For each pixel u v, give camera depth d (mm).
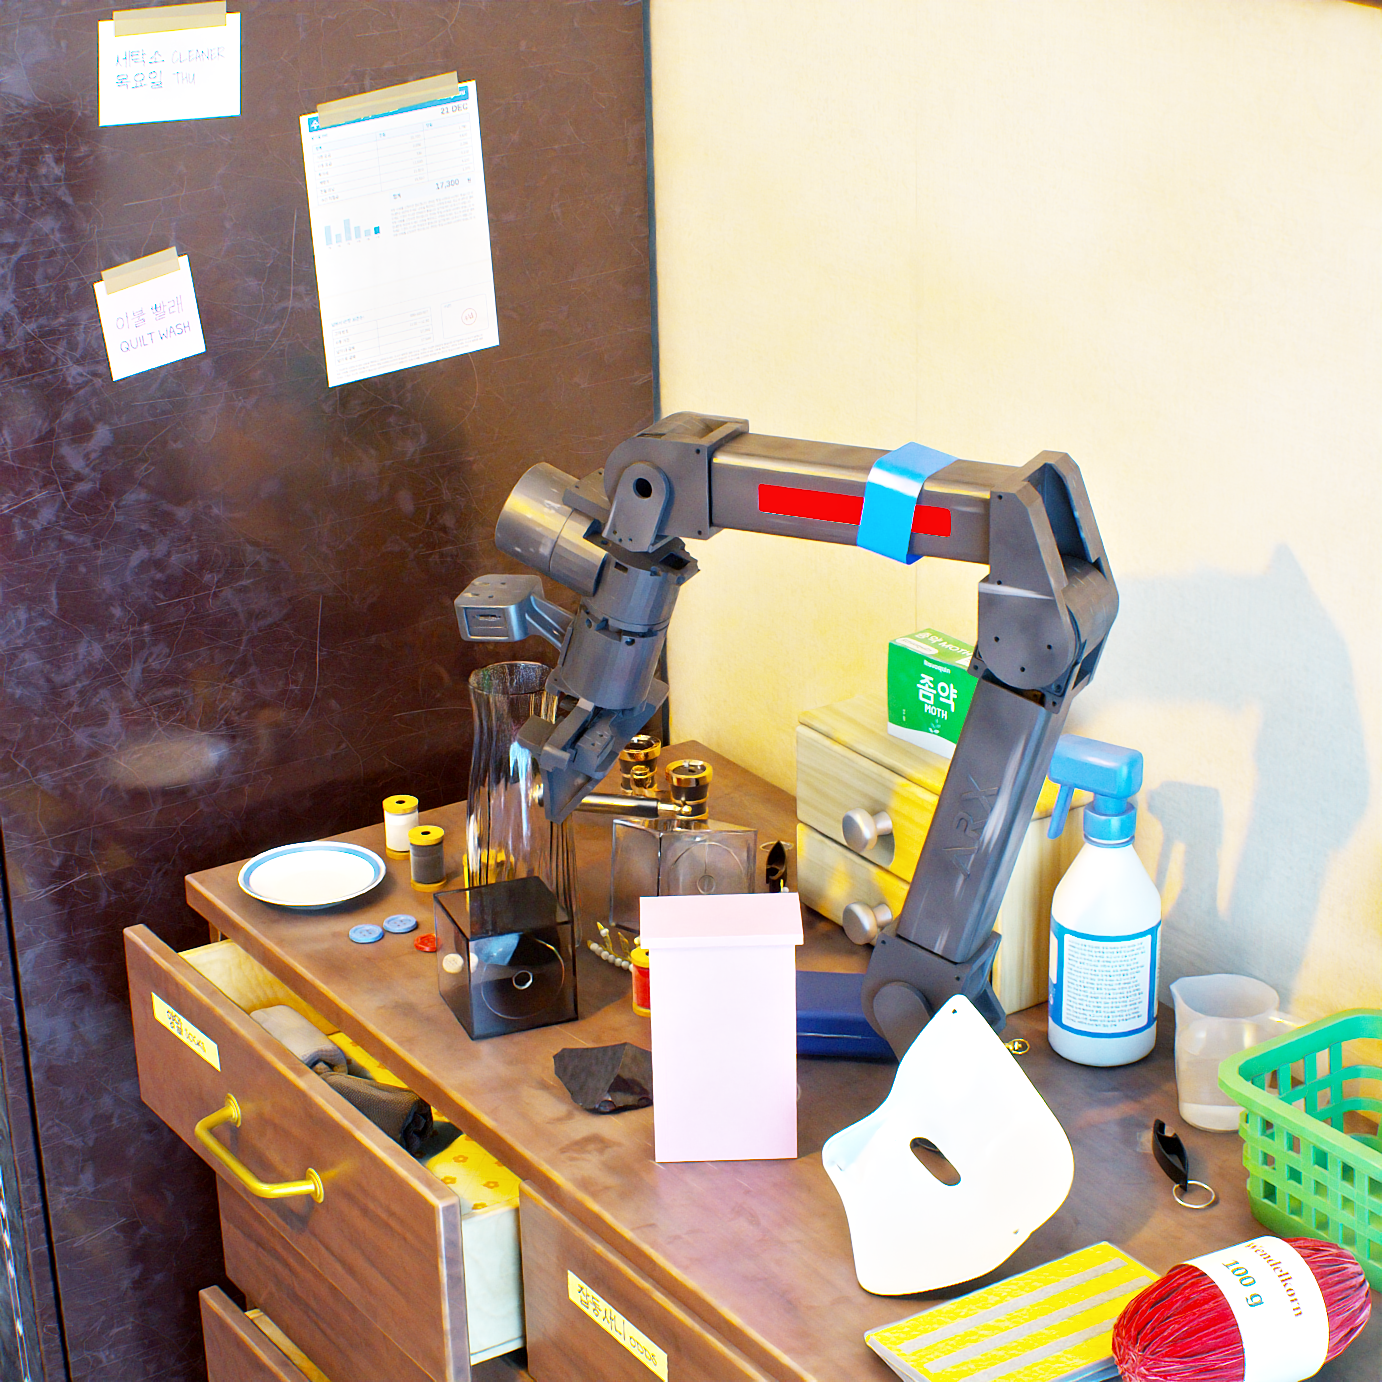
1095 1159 1973
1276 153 1897
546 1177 1981
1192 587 2060
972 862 1896
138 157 2248
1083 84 2034
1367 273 1855
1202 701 2078
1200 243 1975
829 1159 1906
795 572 2460
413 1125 2261
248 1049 2191
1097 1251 1846
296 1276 2371
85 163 2227
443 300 2424
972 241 2173
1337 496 1923
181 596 2379
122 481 2322
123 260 2267
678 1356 1866
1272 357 1943
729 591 2548
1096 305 2076
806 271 2352
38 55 2181
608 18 2425
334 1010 2208
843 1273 1858
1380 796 1951
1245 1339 1677
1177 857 2137
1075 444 2129
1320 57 1844
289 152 2313
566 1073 2066
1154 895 2058
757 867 2389
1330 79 1842
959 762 1876
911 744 2214
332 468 2417
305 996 2247
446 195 2396
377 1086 2276
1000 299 2162
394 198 2372
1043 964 2160
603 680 1977
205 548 2378
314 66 2302
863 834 2171
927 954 1928
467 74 2373
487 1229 2020
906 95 2198
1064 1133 1882
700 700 2626
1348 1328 1714
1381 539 1898
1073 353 2108
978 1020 1912
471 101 2382
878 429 2321
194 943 2480
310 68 2300
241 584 2405
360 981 2226
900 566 2337
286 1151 2175
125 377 2297
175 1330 2585
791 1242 1891
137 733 2395
